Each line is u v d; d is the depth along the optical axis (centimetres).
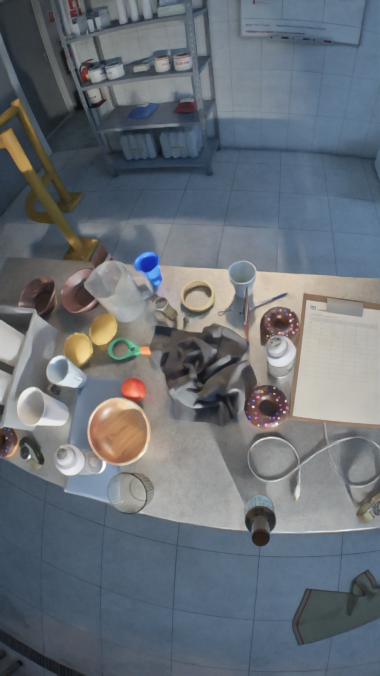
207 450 54.1
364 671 44.9
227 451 54.1
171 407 59.0
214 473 51.4
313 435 56.1
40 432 52.5
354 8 144.9
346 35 163.6
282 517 46.1
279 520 45.7
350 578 84.6
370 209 216.9
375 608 71.6
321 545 96.5
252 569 89.8
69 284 72.1
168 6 127.8
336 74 193.2
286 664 53.1
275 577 87.2
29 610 51.4
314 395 60.7
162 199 221.8
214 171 241.7
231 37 173.7
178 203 218.7
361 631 63.5
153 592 78.1
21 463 47.0
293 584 84.6
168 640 60.1
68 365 53.6
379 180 238.9
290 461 53.0
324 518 45.7
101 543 90.6
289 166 246.2
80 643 46.9
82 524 94.9
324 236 200.0
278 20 159.6
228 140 255.5
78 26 129.8
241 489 49.6
